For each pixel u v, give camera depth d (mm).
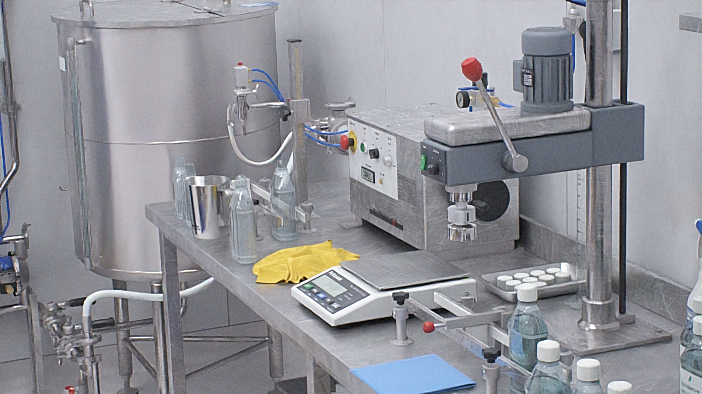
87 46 4398
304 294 3167
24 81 5018
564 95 2771
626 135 2836
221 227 3768
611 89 2832
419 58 4131
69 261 5206
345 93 4676
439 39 3998
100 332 4762
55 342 4621
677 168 3037
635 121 2838
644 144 3139
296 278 3381
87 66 4416
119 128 4408
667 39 3014
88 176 4519
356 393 2900
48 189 5125
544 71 2751
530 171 2759
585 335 2903
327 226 3848
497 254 3531
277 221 3659
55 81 5059
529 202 3641
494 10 3687
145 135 4393
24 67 5009
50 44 5027
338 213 3979
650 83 3090
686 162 3005
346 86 4661
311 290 3167
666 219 3097
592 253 2901
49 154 5102
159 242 4181
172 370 4237
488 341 2925
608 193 2872
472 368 2780
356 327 3039
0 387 5187
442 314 3102
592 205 2878
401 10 4204
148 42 4326
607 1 2784
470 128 2687
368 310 3033
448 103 3995
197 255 3714
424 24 4074
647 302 3082
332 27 4710
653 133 3102
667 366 2753
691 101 2963
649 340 2874
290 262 3418
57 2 5007
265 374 5265
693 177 2989
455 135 2677
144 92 4362
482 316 2781
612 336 2891
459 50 3894
